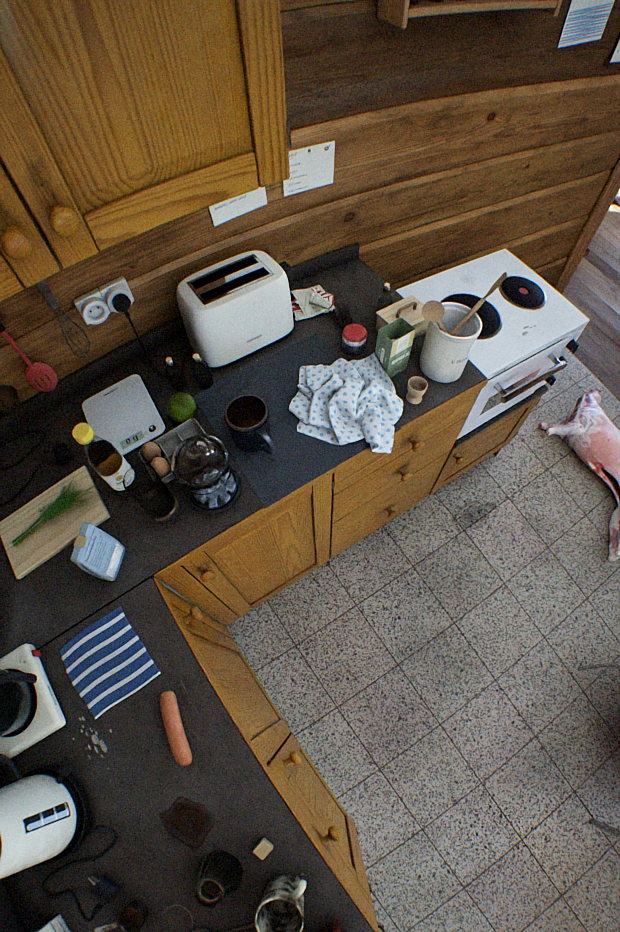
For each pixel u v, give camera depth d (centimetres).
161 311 102.5
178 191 53.1
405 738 160.8
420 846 146.2
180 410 94.6
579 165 138.3
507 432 171.5
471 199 127.1
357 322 113.0
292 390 104.1
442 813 150.7
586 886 139.0
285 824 71.9
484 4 66.9
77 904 63.1
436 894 139.6
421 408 103.1
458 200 124.6
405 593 181.1
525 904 137.4
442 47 78.4
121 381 103.2
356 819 149.8
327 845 80.3
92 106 39.0
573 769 155.5
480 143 108.2
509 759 157.7
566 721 162.5
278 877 67.4
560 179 140.1
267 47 42.8
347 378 97.3
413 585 182.3
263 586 145.8
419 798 152.7
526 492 198.5
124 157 45.6
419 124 93.7
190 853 69.4
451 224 133.2
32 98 35.5
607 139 132.8
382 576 183.5
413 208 118.4
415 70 80.6
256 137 52.2
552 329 116.1
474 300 117.9
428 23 72.4
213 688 80.6
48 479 95.3
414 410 102.9
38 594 85.6
